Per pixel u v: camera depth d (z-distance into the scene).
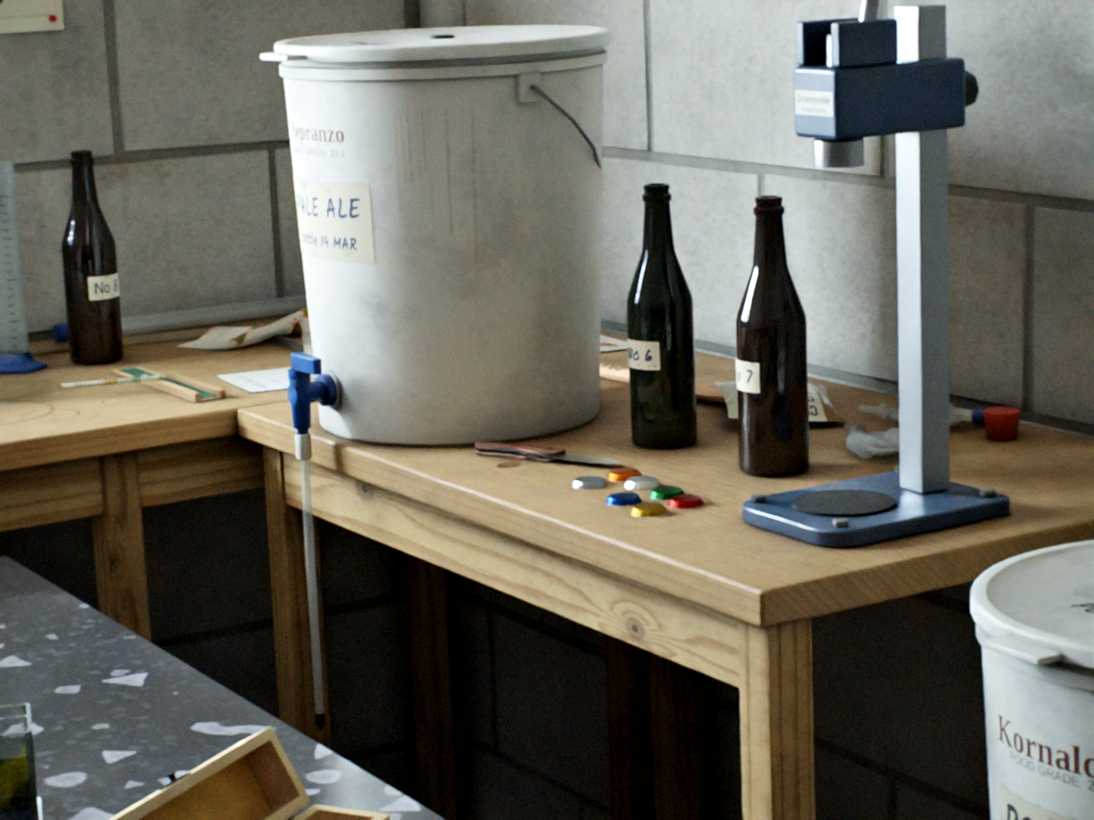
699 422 2.611
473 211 2.481
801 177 2.844
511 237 2.498
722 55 2.934
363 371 2.548
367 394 2.552
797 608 1.992
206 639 3.509
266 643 3.559
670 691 3.087
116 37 3.305
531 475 2.400
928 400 2.183
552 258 2.531
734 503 2.257
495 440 2.541
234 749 1.698
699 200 3.015
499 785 3.651
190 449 2.792
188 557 3.473
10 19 3.220
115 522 2.753
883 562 2.040
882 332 2.752
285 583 2.784
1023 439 2.470
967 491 2.200
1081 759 1.801
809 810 2.054
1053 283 2.511
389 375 2.533
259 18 3.409
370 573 3.632
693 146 3.009
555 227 2.527
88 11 3.278
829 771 2.950
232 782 1.725
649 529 2.177
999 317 2.586
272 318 3.391
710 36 2.949
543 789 3.541
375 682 3.664
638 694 3.169
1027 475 2.320
